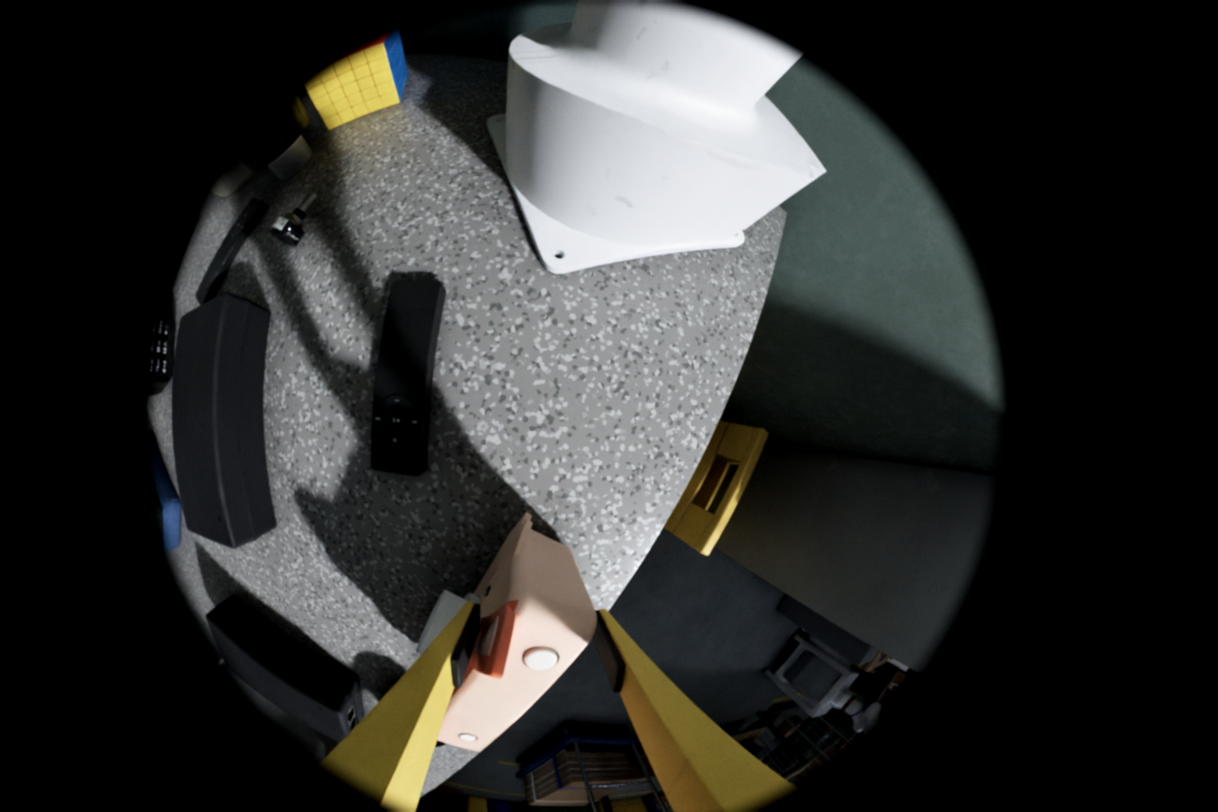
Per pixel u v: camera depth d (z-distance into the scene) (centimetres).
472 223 11.7
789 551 50.6
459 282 11.7
